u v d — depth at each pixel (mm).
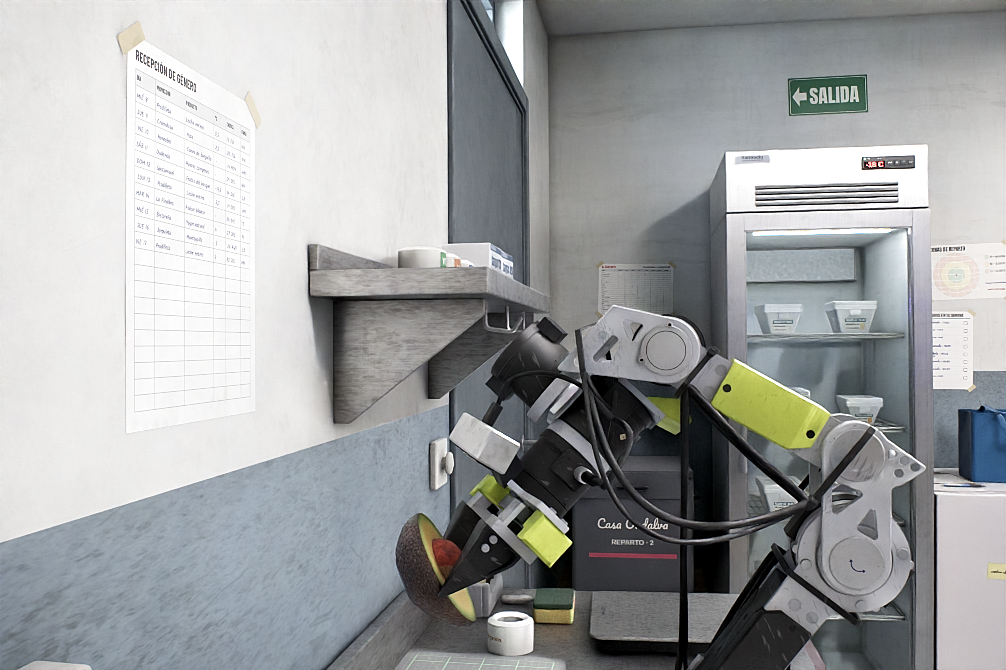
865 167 2623
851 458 579
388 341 1016
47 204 531
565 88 3448
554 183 3451
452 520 689
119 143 606
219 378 749
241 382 791
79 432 560
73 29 555
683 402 615
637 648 1225
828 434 591
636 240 3393
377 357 1018
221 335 754
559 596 1409
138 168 629
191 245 704
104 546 585
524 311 1396
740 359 2675
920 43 3219
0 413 490
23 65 509
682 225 3363
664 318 614
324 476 996
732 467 2675
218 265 749
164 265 663
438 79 1576
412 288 933
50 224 534
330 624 1008
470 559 585
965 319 3181
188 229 699
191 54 705
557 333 660
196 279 712
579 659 1209
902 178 2610
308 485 948
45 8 528
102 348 586
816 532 599
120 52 607
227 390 764
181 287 688
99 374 582
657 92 3386
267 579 841
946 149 3200
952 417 3185
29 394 514
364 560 1135
